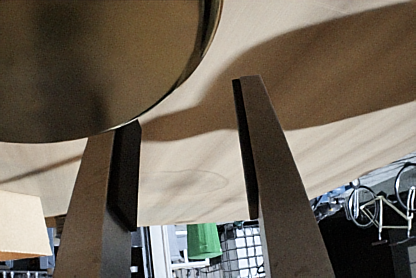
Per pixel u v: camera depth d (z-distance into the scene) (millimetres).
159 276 2806
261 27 142
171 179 343
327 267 57
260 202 67
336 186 496
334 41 155
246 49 156
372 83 200
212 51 155
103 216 69
